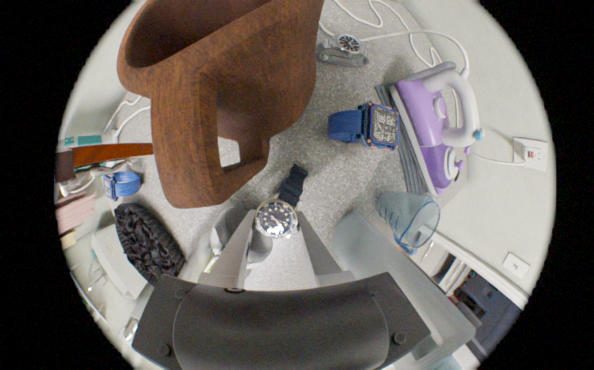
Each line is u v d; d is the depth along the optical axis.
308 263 0.095
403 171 0.224
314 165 0.204
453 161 0.150
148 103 0.138
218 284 0.057
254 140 0.109
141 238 0.188
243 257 0.086
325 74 0.175
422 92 0.134
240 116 0.075
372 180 0.220
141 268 0.176
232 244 0.095
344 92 0.184
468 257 0.273
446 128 0.139
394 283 0.054
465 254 0.291
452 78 0.083
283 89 0.068
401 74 0.183
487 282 1.322
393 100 0.180
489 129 0.144
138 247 0.170
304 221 0.144
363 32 0.157
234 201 0.201
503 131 0.100
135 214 0.160
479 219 0.237
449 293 0.644
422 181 0.224
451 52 0.134
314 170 0.205
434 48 0.172
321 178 0.209
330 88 0.181
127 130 0.136
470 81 0.136
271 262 0.232
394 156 0.215
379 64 0.176
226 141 0.181
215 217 0.203
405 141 0.206
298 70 0.061
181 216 0.195
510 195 0.109
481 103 0.137
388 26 0.152
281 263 0.235
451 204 0.370
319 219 0.223
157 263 0.207
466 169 0.256
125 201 0.165
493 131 0.133
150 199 0.178
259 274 0.237
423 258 1.033
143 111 0.139
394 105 0.183
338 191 0.216
